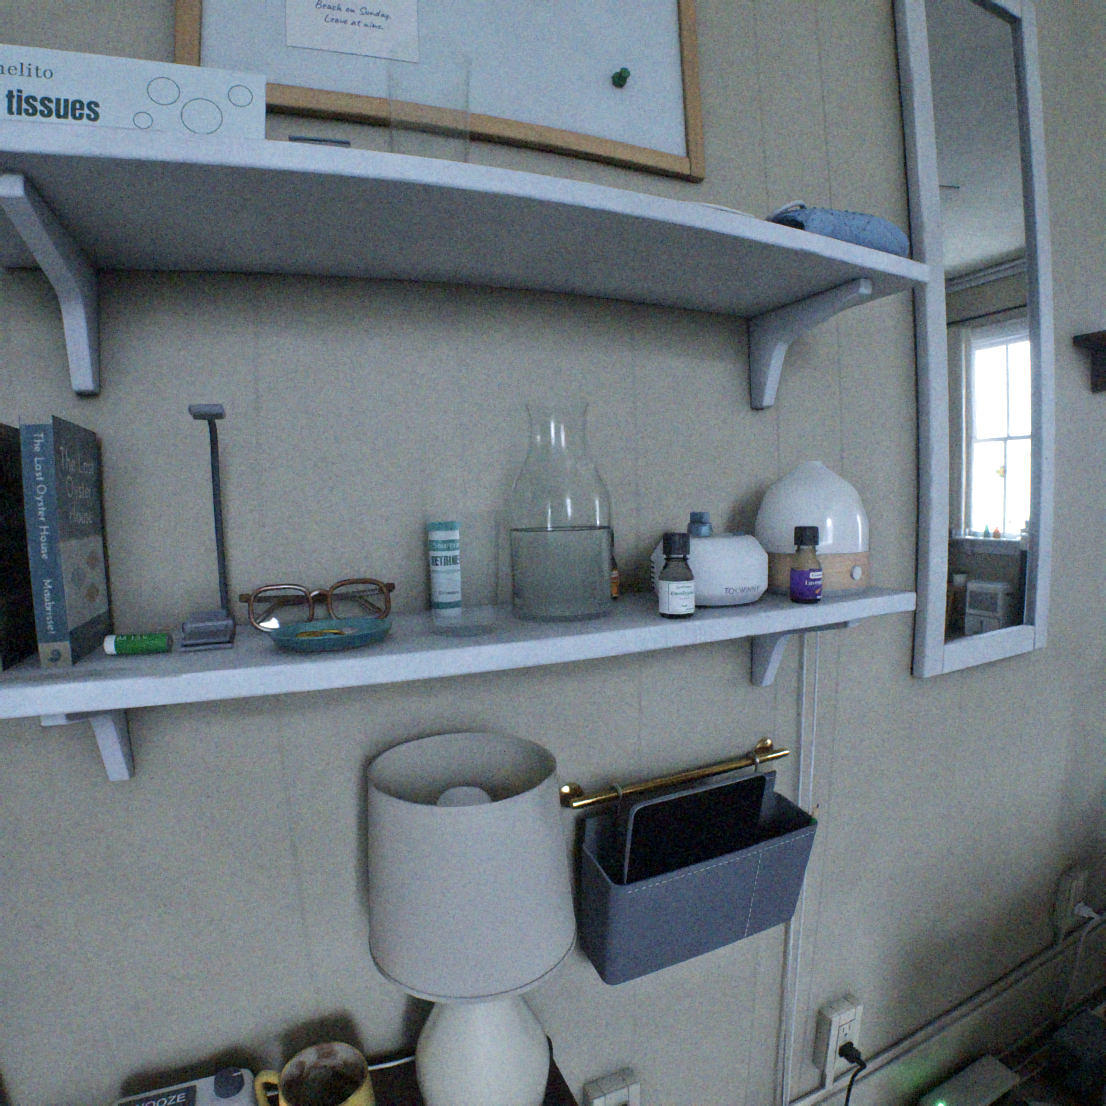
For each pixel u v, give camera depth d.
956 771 0.981
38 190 0.352
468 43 0.582
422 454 0.613
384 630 0.477
